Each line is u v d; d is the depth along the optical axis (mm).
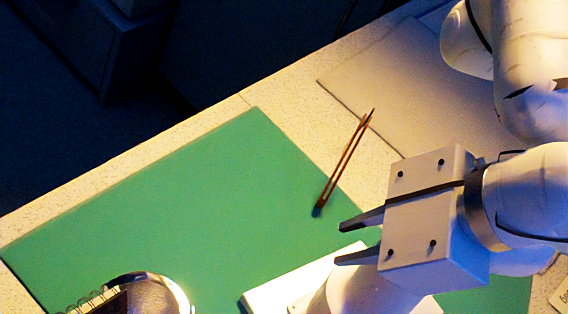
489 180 705
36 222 1021
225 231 1107
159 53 2361
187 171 1146
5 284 958
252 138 1227
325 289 997
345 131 1309
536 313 1211
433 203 750
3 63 2328
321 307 998
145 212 1081
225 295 1047
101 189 1084
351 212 1206
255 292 1048
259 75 2100
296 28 1951
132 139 2320
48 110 2281
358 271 970
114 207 1069
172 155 1155
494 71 762
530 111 711
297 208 1175
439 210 741
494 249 722
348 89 1365
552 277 1268
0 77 2294
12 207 2058
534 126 718
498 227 693
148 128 2364
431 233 735
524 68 722
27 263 981
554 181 661
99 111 2341
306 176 1219
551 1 758
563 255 1306
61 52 2404
